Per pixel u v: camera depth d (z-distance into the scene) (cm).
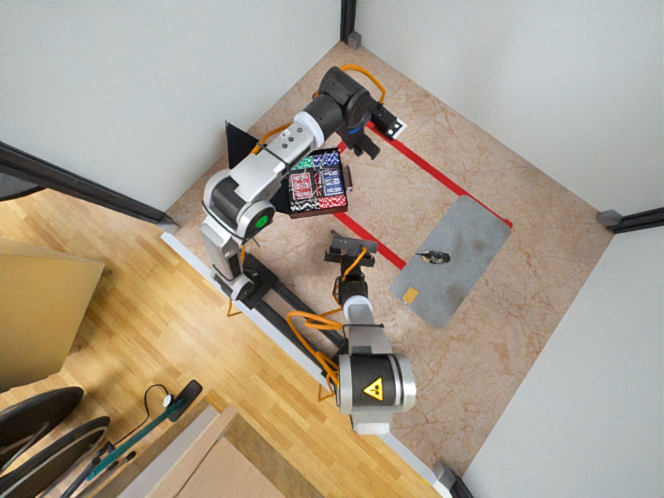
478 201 77.5
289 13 64.3
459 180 78.8
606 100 55.8
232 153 56.9
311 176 75.4
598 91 55.5
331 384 67.5
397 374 27.2
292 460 132.8
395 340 69.5
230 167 55.5
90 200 51.5
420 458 64.1
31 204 157.7
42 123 40.5
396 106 83.6
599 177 69.6
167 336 143.8
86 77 41.1
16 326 104.2
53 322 118.2
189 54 51.5
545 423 56.0
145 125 53.9
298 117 33.8
